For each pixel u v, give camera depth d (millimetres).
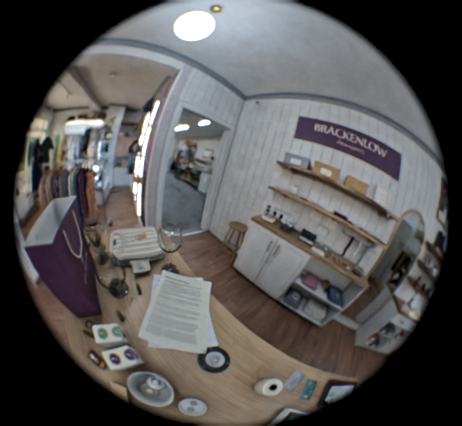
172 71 823
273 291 1289
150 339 173
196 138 6271
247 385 95
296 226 1449
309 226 1334
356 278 661
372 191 762
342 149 937
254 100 1611
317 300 1186
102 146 1990
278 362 171
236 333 281
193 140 6486
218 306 374
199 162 6135
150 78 1044
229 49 567
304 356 522
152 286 353
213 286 1374
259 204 1792
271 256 1306
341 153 969
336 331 728
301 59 456
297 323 982
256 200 1821
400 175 428
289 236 1208
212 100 1382
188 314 308
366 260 801
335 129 932
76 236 168
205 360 163
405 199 404
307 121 1146
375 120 501
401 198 454
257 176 1774
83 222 903
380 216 696
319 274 1215
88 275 182
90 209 963
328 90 709
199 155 6114
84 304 99
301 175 1353
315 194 1260
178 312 300
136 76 853
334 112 879
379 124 478
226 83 1306
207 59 765
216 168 2173
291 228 1271
